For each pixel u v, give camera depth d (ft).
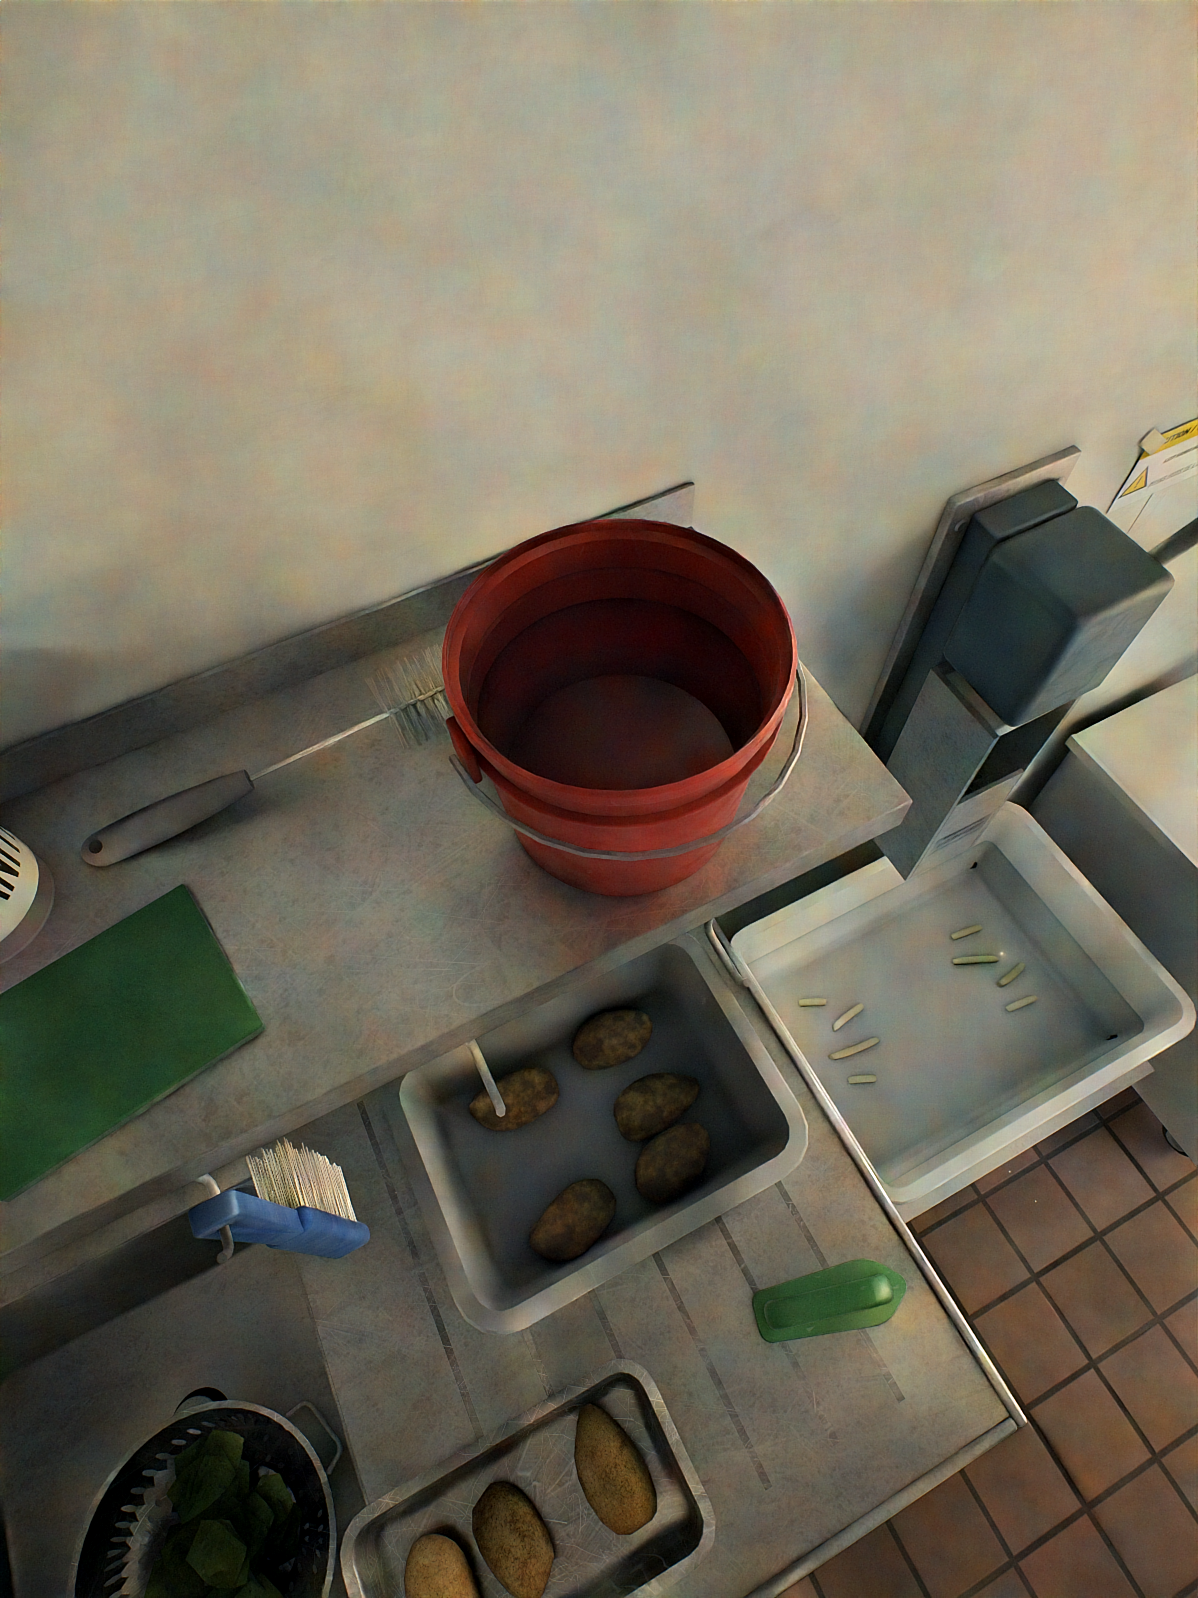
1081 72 1.769
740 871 1.779
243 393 1.499
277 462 1.625
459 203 1.422
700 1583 2.795
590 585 1.698
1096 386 2.644
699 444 2.079
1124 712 5.146
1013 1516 5.147
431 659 1.888
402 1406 3.055
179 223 1.269
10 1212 1.515
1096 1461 5.258
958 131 1.744
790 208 1.705
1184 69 1.880
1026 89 1.741
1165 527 3.666
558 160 1.441
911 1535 5.122
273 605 1.873
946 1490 5.217
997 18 1.598
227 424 1.527
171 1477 3.657
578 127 1.416
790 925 4.904
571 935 1.725
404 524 1.866
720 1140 3.433
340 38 1.191
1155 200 2.147
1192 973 5.008
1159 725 5.093
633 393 1.875
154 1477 3.632
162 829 1.815
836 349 2.045
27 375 1.330
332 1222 2.203
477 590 1.550
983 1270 5.769
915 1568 5.049
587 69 1.357
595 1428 2.895
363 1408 3.057
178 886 1.777
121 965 1.698
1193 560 4.098
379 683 2.049
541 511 2.014
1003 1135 4.242
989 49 1.638
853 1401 3.015
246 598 1.827
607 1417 2.938
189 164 1.222
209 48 1.138
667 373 1.876
